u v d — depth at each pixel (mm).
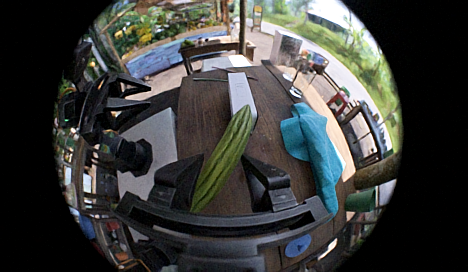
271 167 88
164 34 1595
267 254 125
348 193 154
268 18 9836
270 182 67
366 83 2315
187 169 86
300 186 200
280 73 394
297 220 58
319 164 180
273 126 275
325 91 1676
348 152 218
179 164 88
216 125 282
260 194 94
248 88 243
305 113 275
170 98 1608
